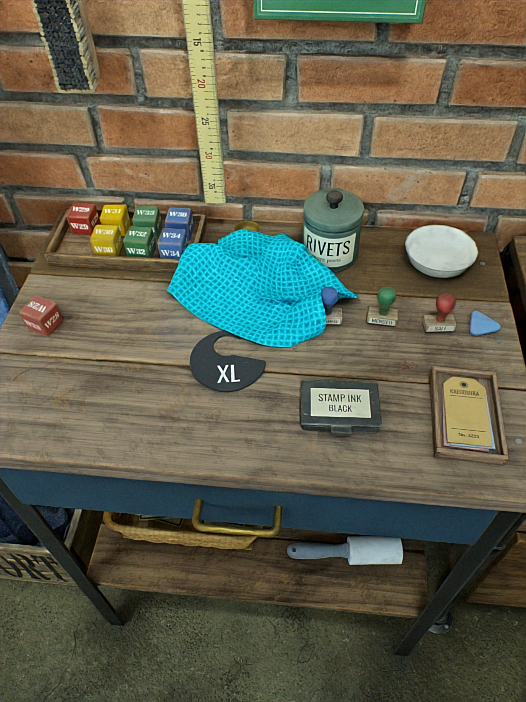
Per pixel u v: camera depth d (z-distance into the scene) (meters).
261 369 0.736
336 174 0.861
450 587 0.909
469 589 1.216
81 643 1.310
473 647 1.292
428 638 1.305
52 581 1.375
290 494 0.682
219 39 0.736
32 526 0.886
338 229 0.790
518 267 0.866
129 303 0.819
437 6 0.673
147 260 0.844
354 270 0.854
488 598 1.206
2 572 1.359
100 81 0.786
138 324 0.793
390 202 0.890
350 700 1.231
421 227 0.864
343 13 0.642
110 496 0.739
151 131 0.834
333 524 0.736
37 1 0.645
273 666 1.275
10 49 0.765
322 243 0.814
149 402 0.711
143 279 0.851
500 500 0.625
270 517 0.739
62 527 1.370
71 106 0.820
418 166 0.846
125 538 1.176
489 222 0.910
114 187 0.920
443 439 0.661
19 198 0.955
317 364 0.744
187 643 1.307
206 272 0.831
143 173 0.893
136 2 0.702
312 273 0.831
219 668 1.274
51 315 0.771
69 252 0.881
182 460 0.659
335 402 0.685
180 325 0.791
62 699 1.241
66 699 1.241
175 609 1.353
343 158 0.849
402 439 0.672
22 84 0.799
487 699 1.228
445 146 0.808
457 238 0.864
